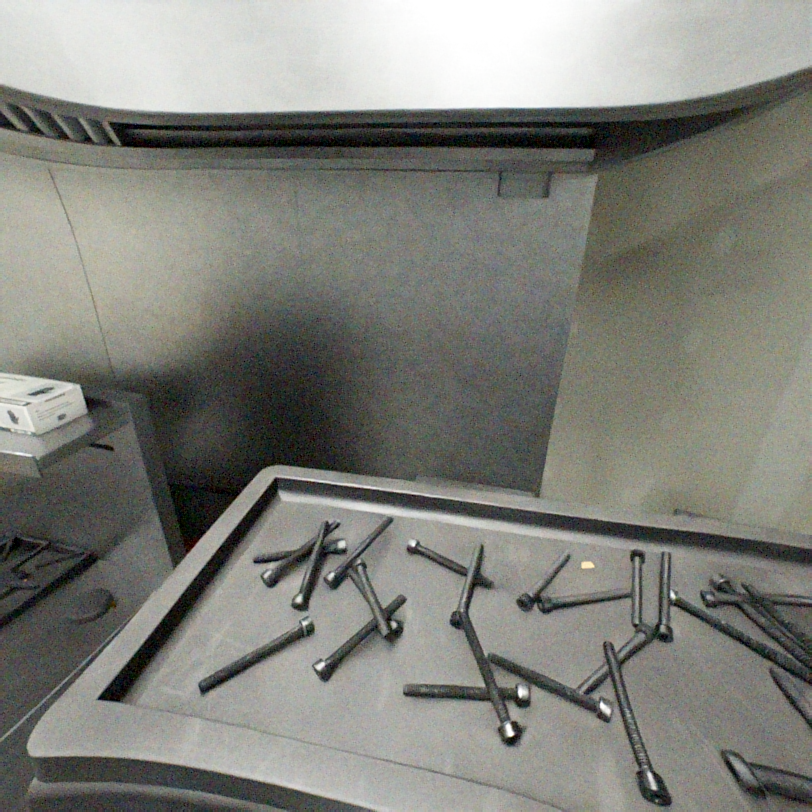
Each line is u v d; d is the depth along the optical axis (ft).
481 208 4.953
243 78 1.340
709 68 1.114
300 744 0.536
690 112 1.242
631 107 1.165
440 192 4.979
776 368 4.962
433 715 0.620
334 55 1.263
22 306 6.983
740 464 5.500
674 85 1.133
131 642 0.653
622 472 5.901
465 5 1.157
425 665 0.687
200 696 0.637
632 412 5.536
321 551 0.881
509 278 5.192
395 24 1.203
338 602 0.789
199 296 6.210
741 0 1.080
